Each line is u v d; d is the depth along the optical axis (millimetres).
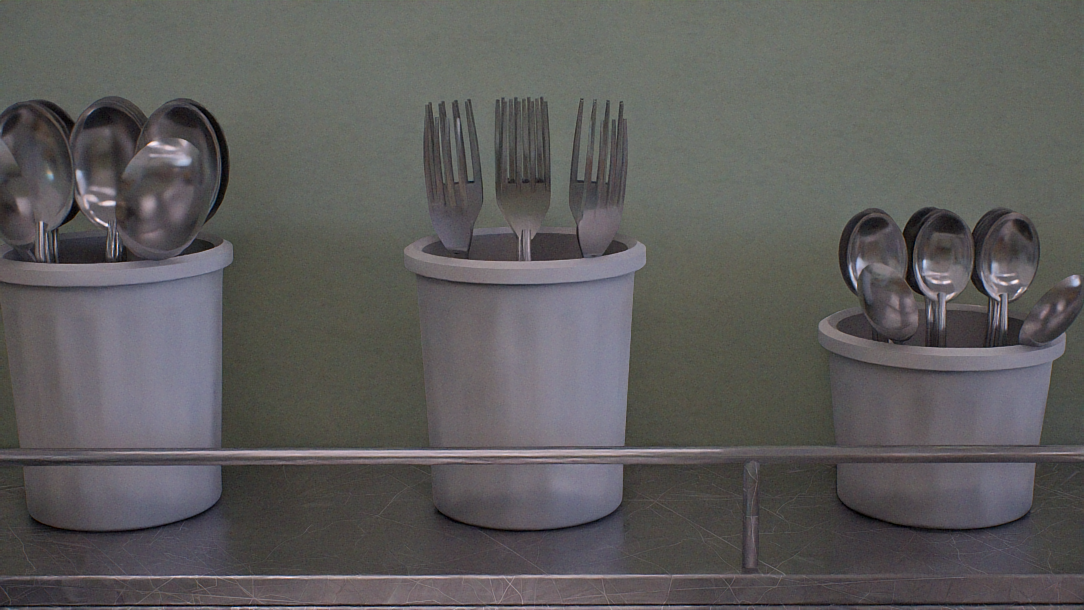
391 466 842
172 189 693
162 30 841
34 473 751
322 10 838
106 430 729
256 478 823
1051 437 877
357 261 864
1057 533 731
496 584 686
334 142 851
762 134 847
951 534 731
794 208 855
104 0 839
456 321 724
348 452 682
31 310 721
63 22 841
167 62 844
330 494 796
